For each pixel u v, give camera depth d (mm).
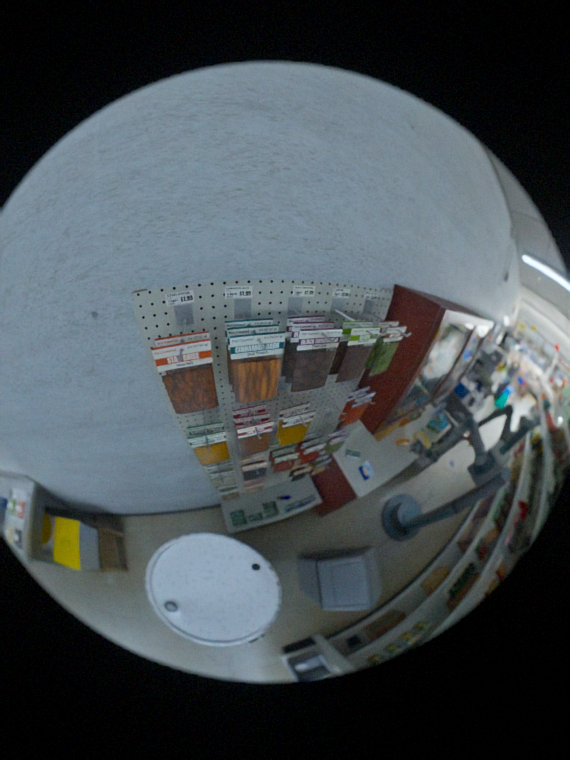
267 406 638
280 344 334
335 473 1055
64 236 165
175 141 142
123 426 519
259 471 671
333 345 378
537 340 2588
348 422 646
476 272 635
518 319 3464
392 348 464
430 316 421
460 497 718
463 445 1883
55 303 232
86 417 438
